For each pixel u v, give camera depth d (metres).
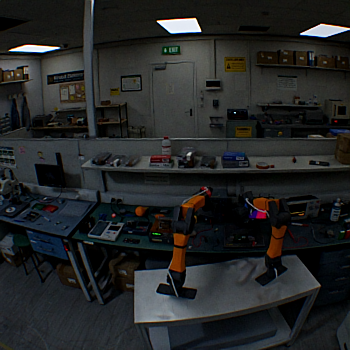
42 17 2.310
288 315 1.548
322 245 1.353
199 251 1.429
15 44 3.378
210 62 4.984
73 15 2.530
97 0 2.145
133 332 1.456
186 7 2.745
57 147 2.021
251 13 3.009
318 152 1.811
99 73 5.249
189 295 1.101
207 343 1.175
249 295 1.084
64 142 2.001
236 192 1.909
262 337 1.225
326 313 1.466
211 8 2.817
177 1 2.484
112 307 1.699
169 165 1.665
